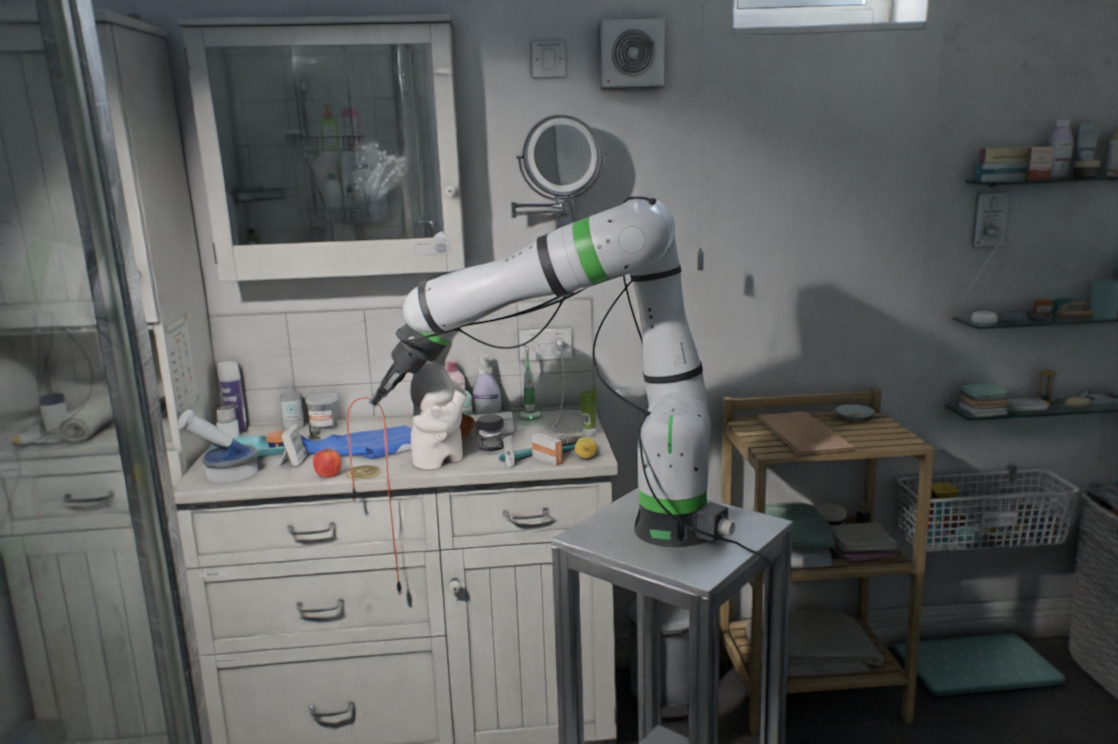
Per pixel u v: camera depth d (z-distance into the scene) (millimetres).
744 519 1814
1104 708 2492
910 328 2532
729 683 2637
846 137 2371
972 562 2754
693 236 2406
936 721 2451
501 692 2226
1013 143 2416
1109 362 2613
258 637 2120
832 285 2477
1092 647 2603
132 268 735
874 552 2372
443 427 2027
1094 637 2590
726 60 2292
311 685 2174
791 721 2465
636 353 2480
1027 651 2701
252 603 2102
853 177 2402
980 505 2503
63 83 678
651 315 1810
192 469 2116
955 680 2572
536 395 2478
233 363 2326
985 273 2507
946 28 2320
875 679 2407
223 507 2026
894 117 2369
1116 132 2376
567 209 2322
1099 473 2708
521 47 2239
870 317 2512
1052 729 2412
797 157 2374
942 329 2541
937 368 2572
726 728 2444
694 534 1708
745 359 2513
